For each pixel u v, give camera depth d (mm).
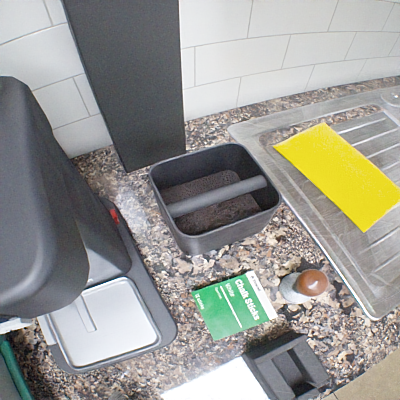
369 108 641
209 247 408
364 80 710
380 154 564
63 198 165
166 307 368
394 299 393
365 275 424
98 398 312
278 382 294
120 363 344
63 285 125
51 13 260
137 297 368
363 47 563
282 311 392
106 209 412
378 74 706
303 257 437
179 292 405
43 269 109
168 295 402
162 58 318
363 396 960
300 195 494
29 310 119
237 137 559
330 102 636
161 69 334
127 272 389
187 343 365
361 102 648
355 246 451
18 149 140
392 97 655
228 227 349
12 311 109
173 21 272
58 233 126
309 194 503
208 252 439
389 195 501
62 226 137
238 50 454
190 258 433
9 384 249
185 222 435
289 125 588
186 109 551
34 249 111
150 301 369
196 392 326
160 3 243
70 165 260
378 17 472
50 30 281
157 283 411
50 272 112
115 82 322
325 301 399
